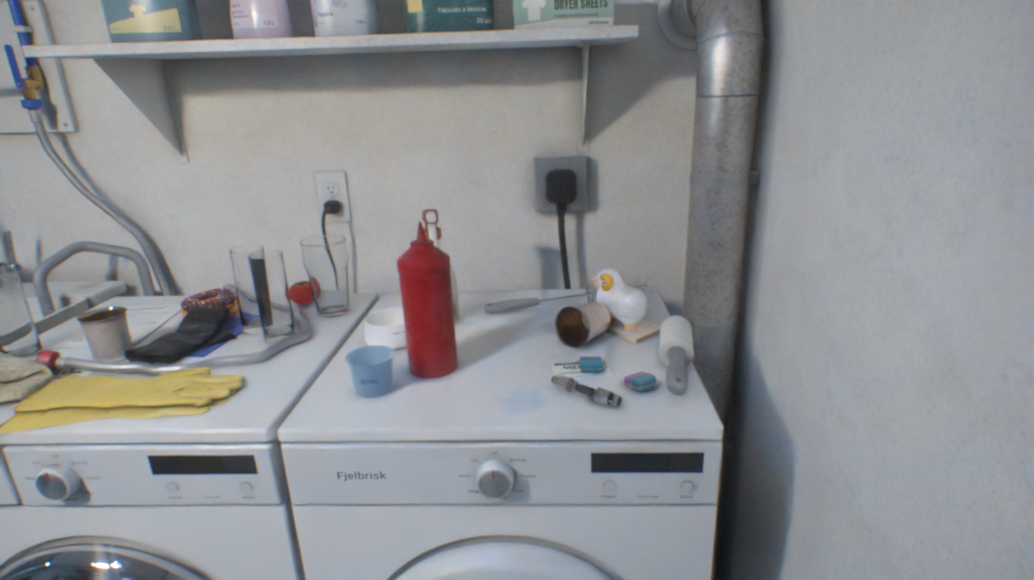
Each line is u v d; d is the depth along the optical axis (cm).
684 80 132.0
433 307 93.7
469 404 89.5
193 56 124.3
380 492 87.4
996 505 51.0
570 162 135.3
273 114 137.8
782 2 96.4
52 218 148.2
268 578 94.1
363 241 147.0
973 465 53.7
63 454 87.3
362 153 140.0
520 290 136.2
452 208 143.5
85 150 142.3
